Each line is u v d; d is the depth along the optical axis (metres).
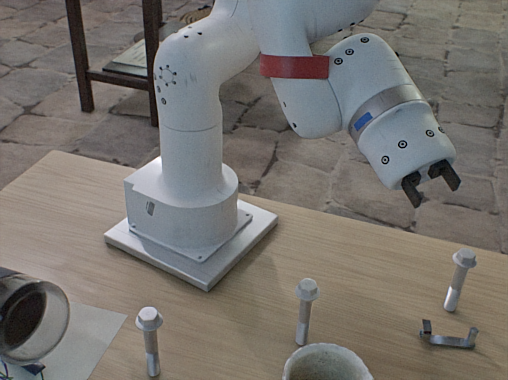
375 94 0.541
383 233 0.860
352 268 0.795
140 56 2.642
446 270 0.799
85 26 3.566
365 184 2.268
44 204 0.885
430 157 0.521
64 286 0.745
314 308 0.731
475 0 4.332
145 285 0.752
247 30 0.727
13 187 0.918
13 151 2.363
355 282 0.773
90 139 2.467
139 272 0.772
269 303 0.735
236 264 0.792
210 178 0.755
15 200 0.891
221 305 0.729
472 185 2.292
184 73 0.659
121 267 0.778
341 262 0.804
